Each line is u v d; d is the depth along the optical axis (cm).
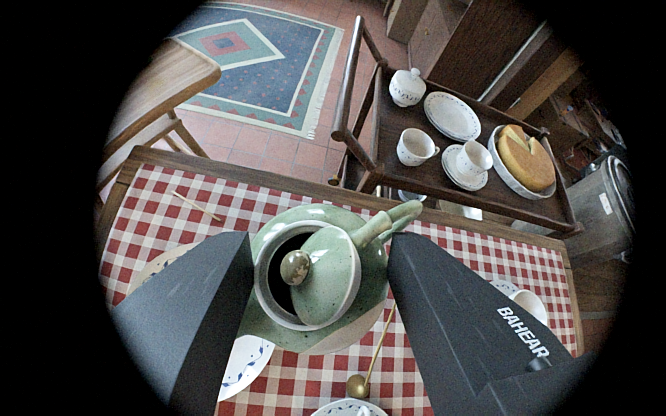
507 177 66.1
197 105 123.1
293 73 155.1
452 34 122.8
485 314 6.7
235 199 35.1
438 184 59.1
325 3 212.1
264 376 27.4
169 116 55.7
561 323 45.0
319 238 9.5
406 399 31.1
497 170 68.0
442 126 65.6
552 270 50.1
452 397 5.4
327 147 138.7
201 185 34.3
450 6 127.9
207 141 117.2
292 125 136.9
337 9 212.8
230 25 159.0
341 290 8.1
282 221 11.5
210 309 6.1
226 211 34.0
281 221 11.6
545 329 6.3
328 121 147.1
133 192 30.5
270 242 10.7
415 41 186.6
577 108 323.9
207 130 119.6
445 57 135.7
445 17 135.7
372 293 10.8
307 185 39.9
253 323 10.0
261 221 35.1
